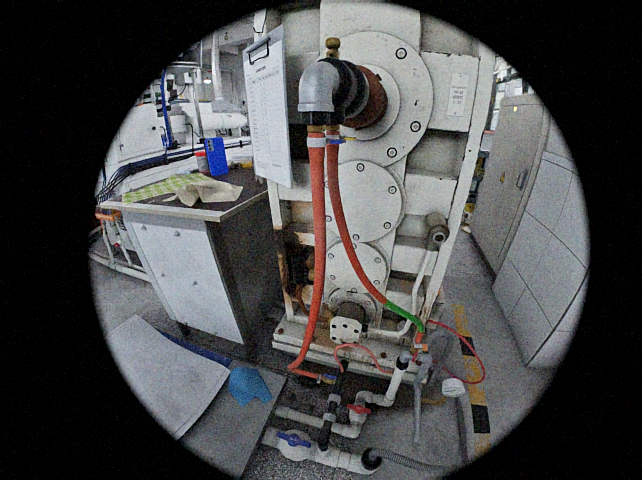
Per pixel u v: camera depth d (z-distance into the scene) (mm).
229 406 686
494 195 1558
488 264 1596
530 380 832
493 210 1553
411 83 419
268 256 963
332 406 625
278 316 1135
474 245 1916
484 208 1724
